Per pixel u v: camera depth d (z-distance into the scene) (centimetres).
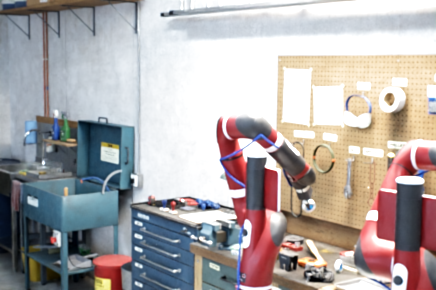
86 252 592.0
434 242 221.0
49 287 615.1
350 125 379.9
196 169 504.6
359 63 372.4
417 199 220.7
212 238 378.4
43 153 693.3
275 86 433.4
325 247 394.5
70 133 657.1
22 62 742.4
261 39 441.1
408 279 222.5
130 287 503.1
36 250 652.4
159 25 531.6
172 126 525.7
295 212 417.9
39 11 669.3
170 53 522.1
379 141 364.8
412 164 253.3
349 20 383.3
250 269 283.4
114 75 590.0
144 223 462.6
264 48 439.4
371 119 368.2
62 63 666.9
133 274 477.9
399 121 354.0
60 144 628.2
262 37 440.2
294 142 407.3
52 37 680.9
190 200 487.7
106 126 603.3
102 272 534.2
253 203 282.8
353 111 377.6
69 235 676.8
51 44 683.6
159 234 448.9
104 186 555.8
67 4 586.6
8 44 770.1
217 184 486.0
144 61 551.4
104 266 531.5
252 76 450.0
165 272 445.9
